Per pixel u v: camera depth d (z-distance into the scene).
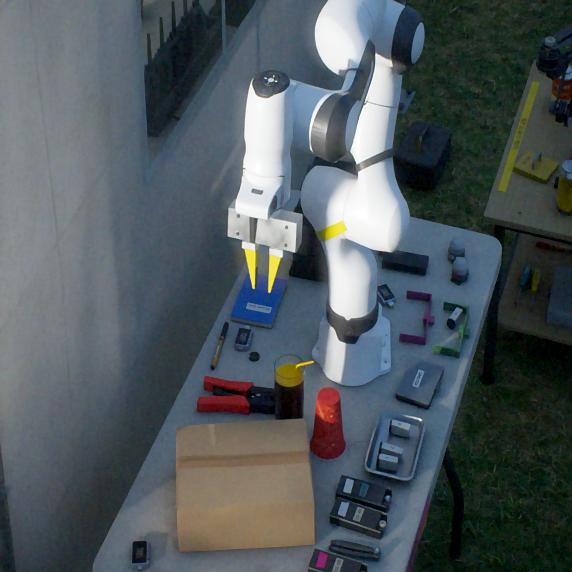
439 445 3.026
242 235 2.560
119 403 3.236
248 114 2.464
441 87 5.581
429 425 3.070
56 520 2.983
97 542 3.228
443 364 3.211
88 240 2.934
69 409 2.966
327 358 3.176
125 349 3.223
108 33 2.882
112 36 2.903
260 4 3.804
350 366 3.146
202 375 3.192
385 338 3.261
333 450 2.990
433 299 3.378
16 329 2.668
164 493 2.932
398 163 5.069
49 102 2.669
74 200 2.837
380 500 2.887
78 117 2.803
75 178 2.827
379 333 3.147
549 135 4.350
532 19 5.963
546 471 4.059
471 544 3.859
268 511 2.779
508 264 4.488
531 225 4.020
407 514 2.884
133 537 2.847
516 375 4.365
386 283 3.423
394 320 3.323
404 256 3.466
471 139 5.315
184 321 3.587
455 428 4.207
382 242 2.960
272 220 2.530
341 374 3.157
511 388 4.329
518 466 4.092
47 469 2.899
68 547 3.069
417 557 3.829
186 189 3.460
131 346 3.256
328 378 3.181
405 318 3.328
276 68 4.026
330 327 3.143
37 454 2.842
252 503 2.771
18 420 2.738
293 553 2.813
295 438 2.900
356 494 2.900
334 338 3.139
